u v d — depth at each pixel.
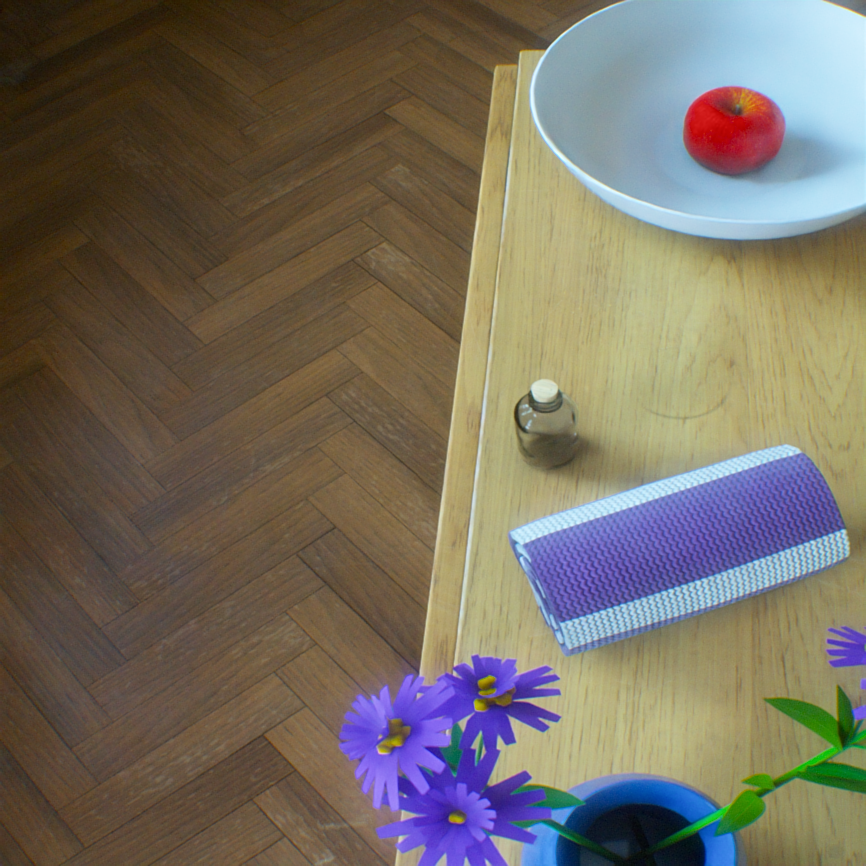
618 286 0.865
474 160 1.933
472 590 0.749
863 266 0.854
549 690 0.414
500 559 0.758
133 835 1.394
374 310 1.786
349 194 1.920
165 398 1.738
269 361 1.755
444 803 0.362
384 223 1.877
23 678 1.520
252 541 1.597
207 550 1.597
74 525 1.638
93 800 1.422
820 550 0.659
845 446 0.776
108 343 1.804
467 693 0.404
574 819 0.511
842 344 0.819
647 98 0.943
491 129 0.994
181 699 1.485
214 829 1.390
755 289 0.852
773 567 0.657
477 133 1.967
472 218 1.865
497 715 0.403
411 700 0.380
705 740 0.682
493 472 0.793
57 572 1.601
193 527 1.618
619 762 0.680
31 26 2.268
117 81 2.140
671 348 0.831
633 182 0.893
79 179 2.007
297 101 2.055
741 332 0.833
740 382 0.811
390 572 1.553
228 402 1.723
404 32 2.129
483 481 0.790
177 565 1.589
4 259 1.925
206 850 1.377
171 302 1.835
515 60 2.057
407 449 1.651
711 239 0.880
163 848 1.382
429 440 1.655
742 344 0.827
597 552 0.651
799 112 0.926
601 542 0.654
